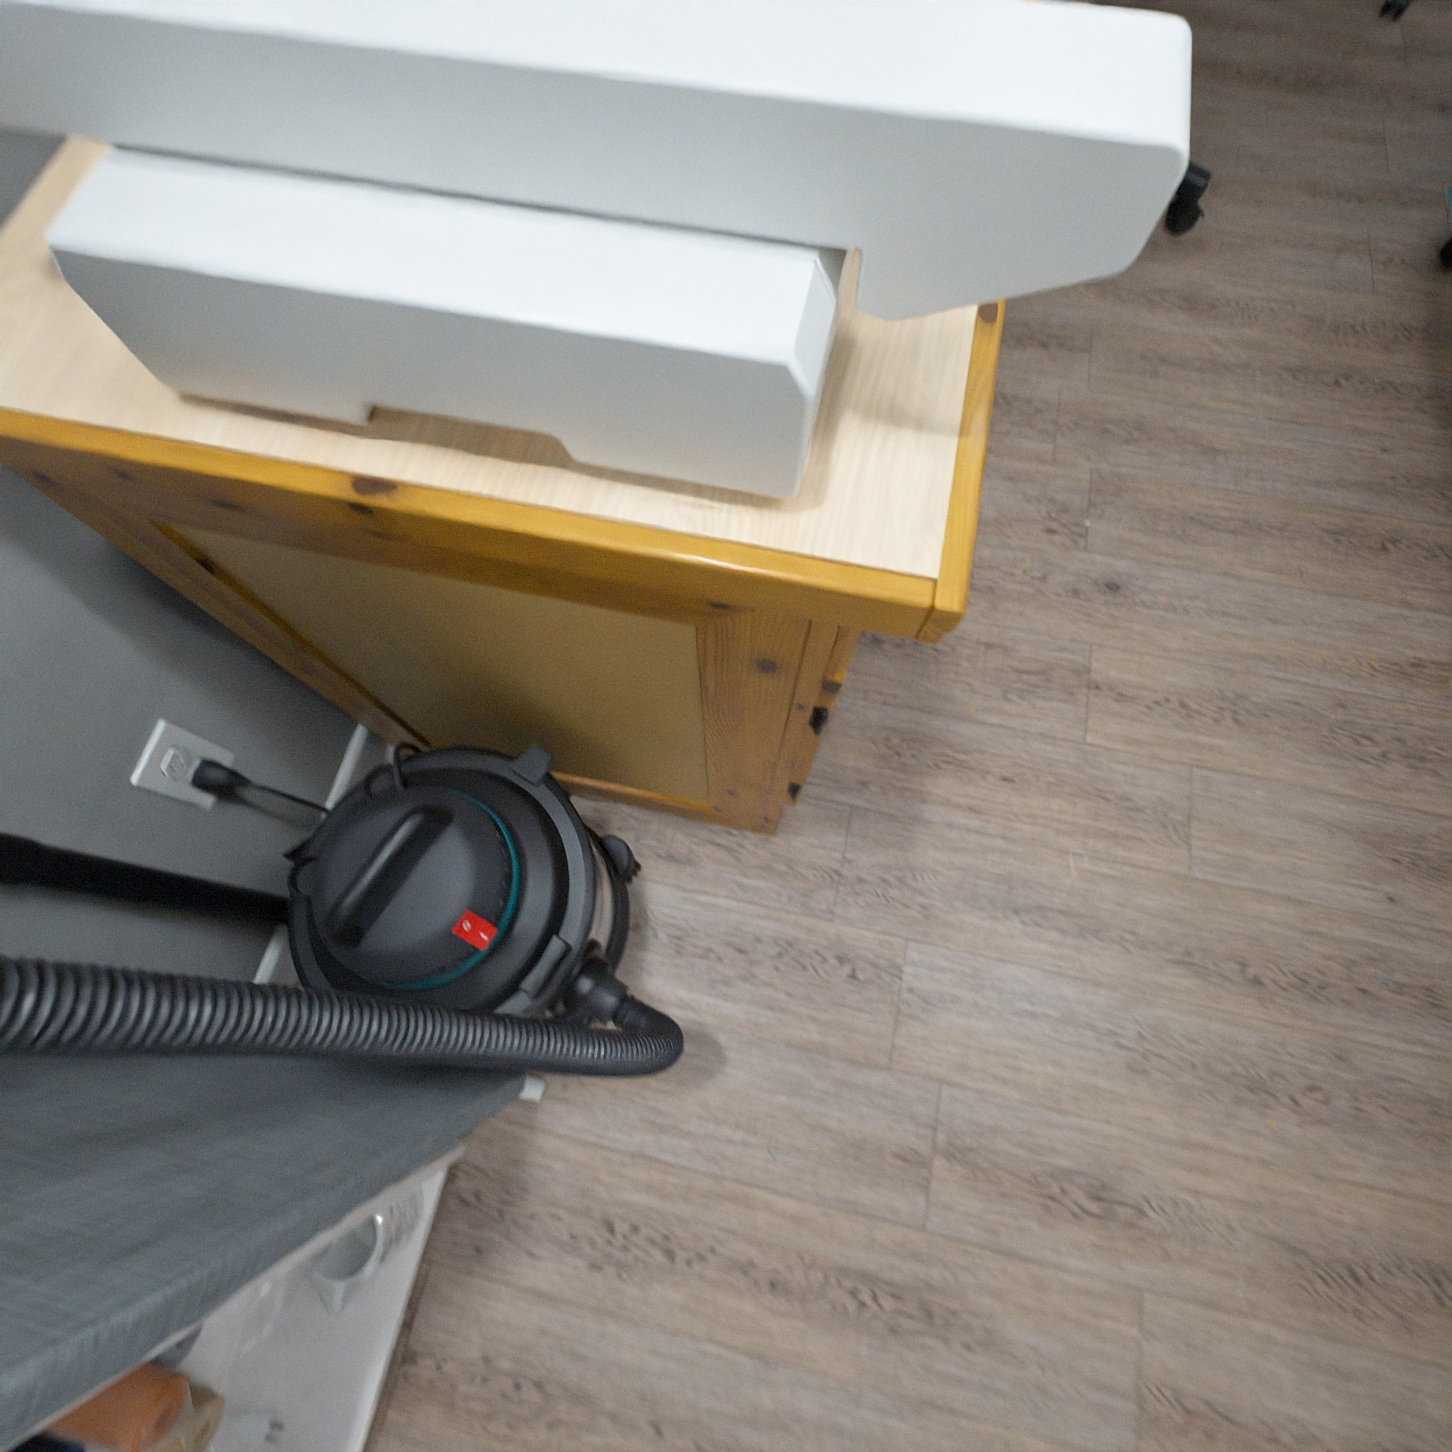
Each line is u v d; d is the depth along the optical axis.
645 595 0.485
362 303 0.329
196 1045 0.340
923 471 0.412
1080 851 1.096
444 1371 0.903
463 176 0.328
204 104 0.324
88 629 0.649
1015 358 1.408
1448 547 1.254
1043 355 1.409
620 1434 0.879
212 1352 0.528
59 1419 0.453
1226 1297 0.911
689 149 0.296
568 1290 0.928
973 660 1.202
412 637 0.683
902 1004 1.031
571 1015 0.949
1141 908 1.067
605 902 0.886
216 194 0.345
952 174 0.283
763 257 0.325
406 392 0.379
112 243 0.336
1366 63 1.670
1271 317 1.429
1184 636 1.209
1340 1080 0.988
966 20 0.281
